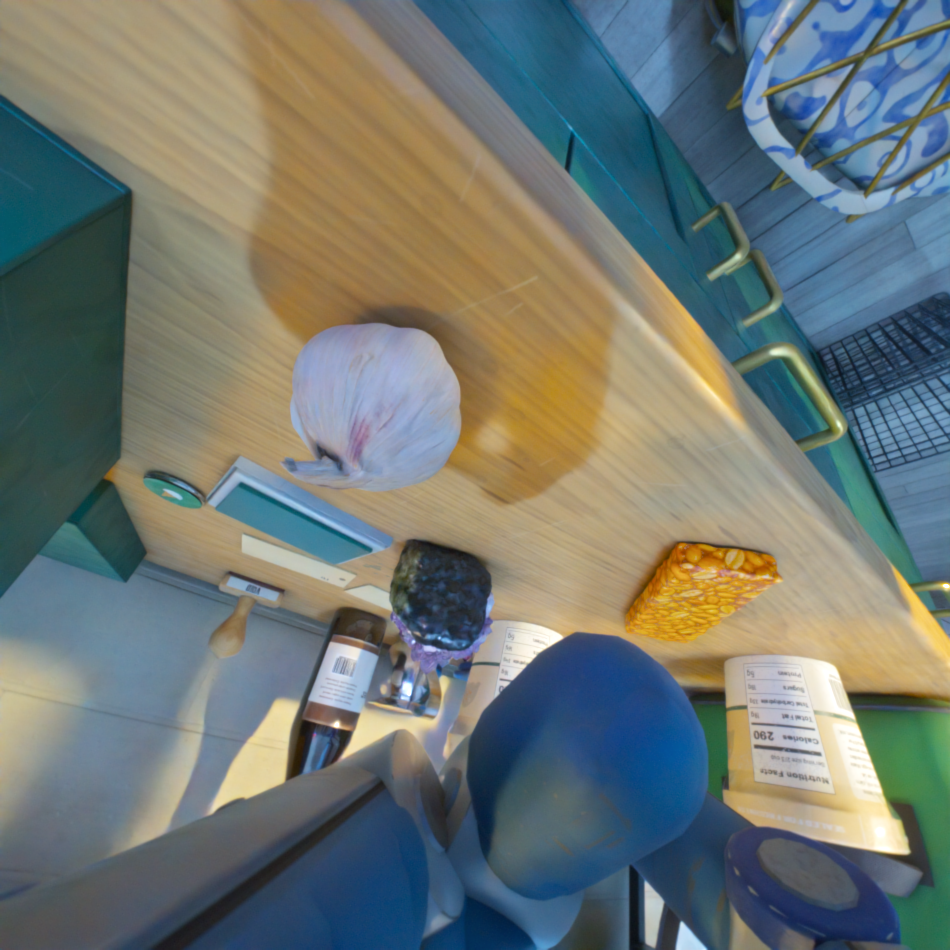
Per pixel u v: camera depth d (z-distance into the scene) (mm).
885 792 291
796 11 411
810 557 171
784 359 224
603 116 347
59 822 337
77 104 79
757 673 289
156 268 111
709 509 156
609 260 96
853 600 196
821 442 268
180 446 197
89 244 91
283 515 213
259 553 316
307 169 83
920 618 221
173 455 207
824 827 219
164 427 184
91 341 118
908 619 204
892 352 914
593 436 135
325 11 63
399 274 99
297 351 128
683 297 239
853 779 234
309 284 107
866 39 420
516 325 105
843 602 200
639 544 190
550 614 306
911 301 860
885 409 1099
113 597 419
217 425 174
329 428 93
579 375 115
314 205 89
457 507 193
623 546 194
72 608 395
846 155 508
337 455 97
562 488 163
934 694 302
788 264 854
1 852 310
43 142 82
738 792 259
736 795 260
